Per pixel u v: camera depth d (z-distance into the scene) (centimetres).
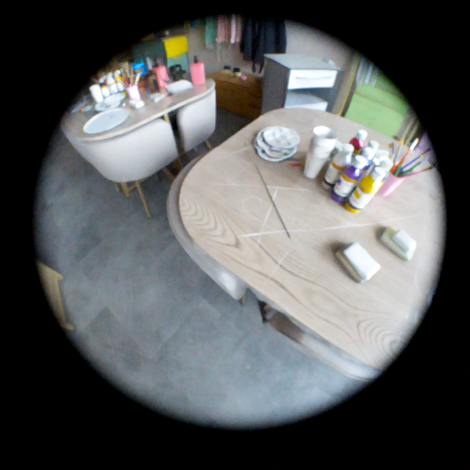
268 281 45.1
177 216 59.5
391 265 46.8
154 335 100.2
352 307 41.1
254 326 104.0
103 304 108.7
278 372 90.3
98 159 95.4
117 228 141.4
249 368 91.7
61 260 124.5
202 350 96.6
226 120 234.4
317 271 46.4
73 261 124.6
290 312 41.0
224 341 99.4
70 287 113.4
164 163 119.6
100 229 140.8
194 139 128.1
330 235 52.3
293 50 180.8
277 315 57.1
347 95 181.7
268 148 72.6
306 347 40.0
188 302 111.4
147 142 99.4
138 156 101.3
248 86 204.4
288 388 85.6
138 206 153.9
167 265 124.8
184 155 192.6
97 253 128.9
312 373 89.3
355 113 178.1
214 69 260.0
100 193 163.3
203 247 50.2
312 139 55.7
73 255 127.3
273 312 108.2
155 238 136.6
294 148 72.8
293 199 60.0
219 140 207.9
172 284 117.5
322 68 111.0
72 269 121.0
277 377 88.9
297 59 122.7
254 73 229.4
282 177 65.8
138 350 95.1
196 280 119.1
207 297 113.2
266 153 72.2
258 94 204.2
